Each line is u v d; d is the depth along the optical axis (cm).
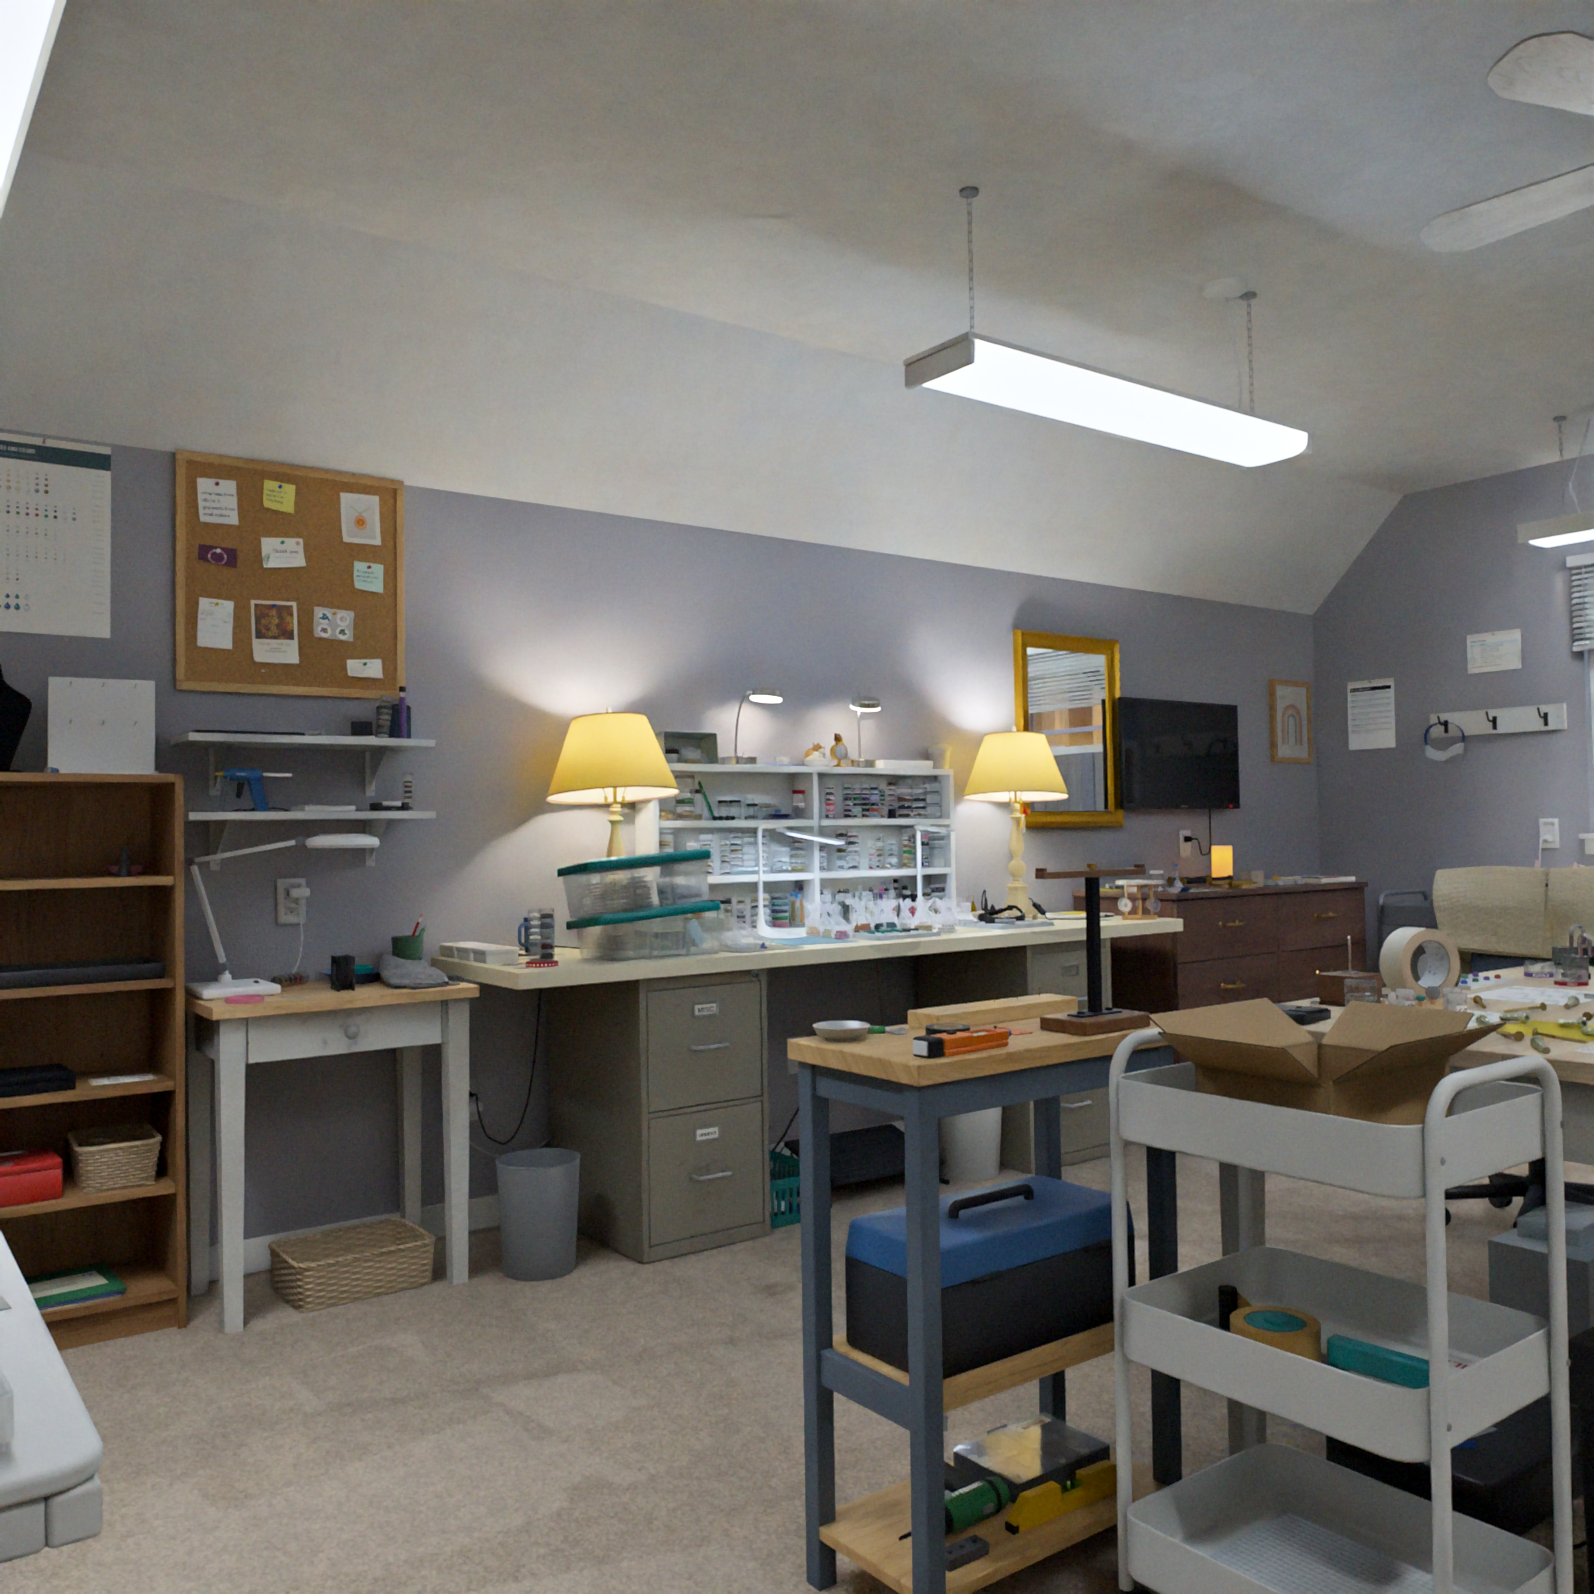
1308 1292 186.5
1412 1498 173.9
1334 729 594.5
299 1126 334.5
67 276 285.6
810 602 435.4
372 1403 249.7
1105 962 431.9
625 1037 336.3
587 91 250.2
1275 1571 169.9
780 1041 422.2
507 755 371.2
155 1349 277.4
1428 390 431.3
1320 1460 184.7
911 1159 170.2
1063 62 243.0
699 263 327.3
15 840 297.6
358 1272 305.4
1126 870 200.1
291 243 301.3
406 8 223.7
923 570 465.0
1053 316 364.9
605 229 307.9
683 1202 336.0
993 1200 193.1
